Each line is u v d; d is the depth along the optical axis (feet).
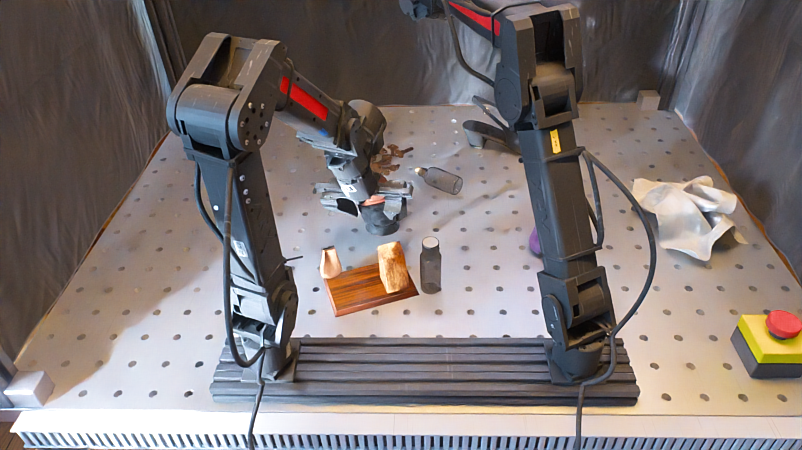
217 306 3.033
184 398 2.599
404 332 2.853
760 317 2.624
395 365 2.580
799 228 3.053
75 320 2.991
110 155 3.668
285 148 4.247
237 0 4.209
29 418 2.558
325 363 2.622
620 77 4.471
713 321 2.839
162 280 3.201
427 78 4.524
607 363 2.566
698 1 3.979
